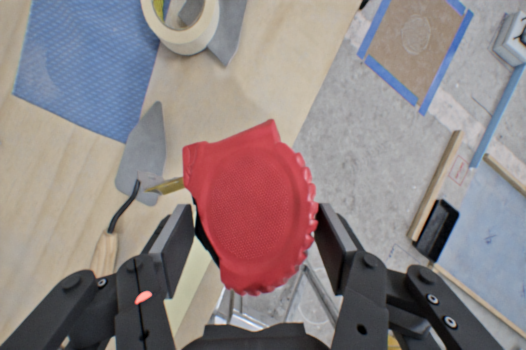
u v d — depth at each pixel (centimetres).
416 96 120.5
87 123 31.6
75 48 30.4
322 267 121.7
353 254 8.4
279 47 33.7
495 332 135.0
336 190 119.7
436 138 123.6
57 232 32.2
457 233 128.6
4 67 30.2
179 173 33.4
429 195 121.8
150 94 32.3
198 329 35.2
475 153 125.7
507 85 125.2
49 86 30.9
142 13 31.4
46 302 6.2
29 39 30.3
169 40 28.9
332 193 119.6
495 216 130.4
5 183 31.1
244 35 33.1
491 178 128.5
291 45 33.9
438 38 119.7
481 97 124.7
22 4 30.0
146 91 32.2
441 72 121.0
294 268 9.7
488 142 121.5
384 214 123.3
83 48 30.3
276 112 34.3
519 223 132.3
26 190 31.5
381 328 5.2
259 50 33.4
